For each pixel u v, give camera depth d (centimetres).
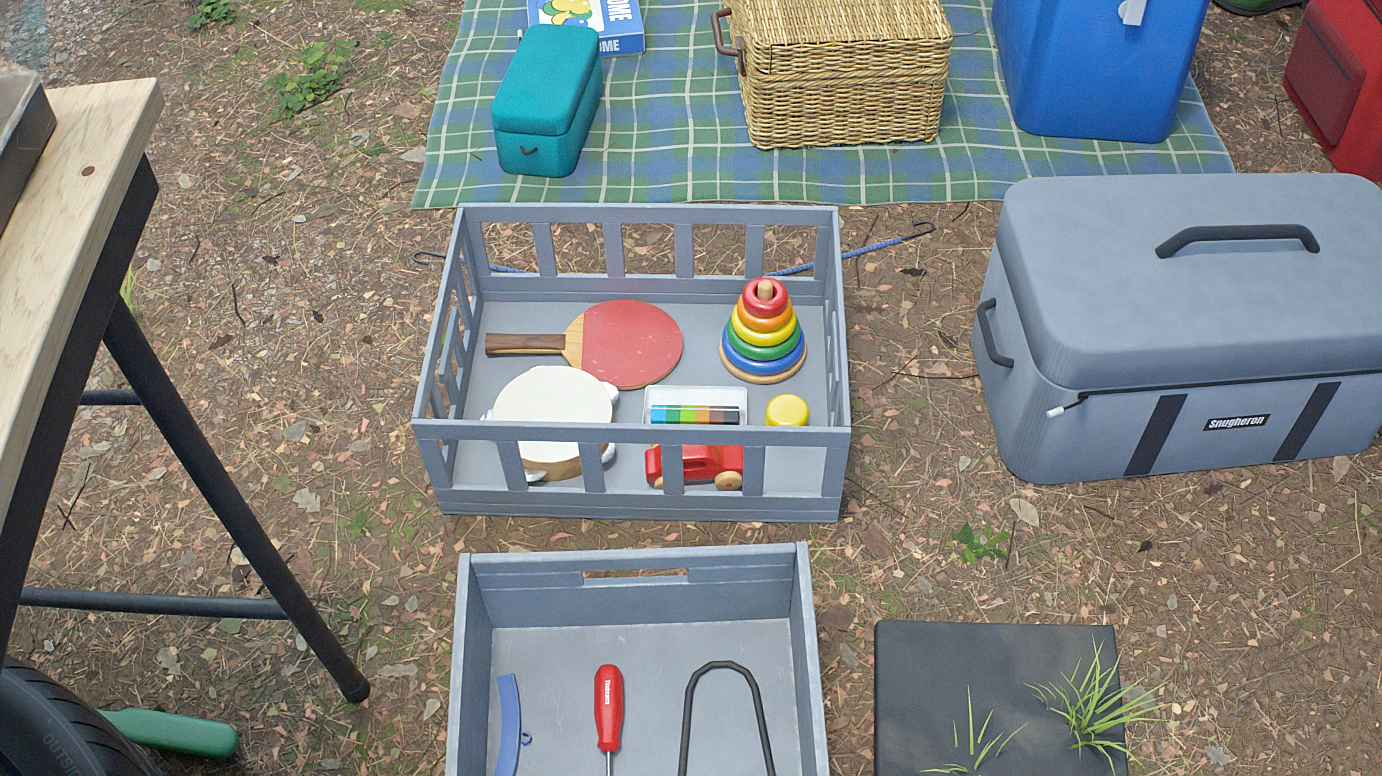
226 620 138.1
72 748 84.4
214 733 122.5
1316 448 147.5
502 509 145.9
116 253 68.3
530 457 146.5
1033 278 133.9
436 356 140.8
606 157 186.2
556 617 134.6
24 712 85.9
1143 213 140.2
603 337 161.5
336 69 197.5
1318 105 183.9
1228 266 134.9
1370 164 180.2
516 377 154.1
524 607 132.5
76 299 62.4
